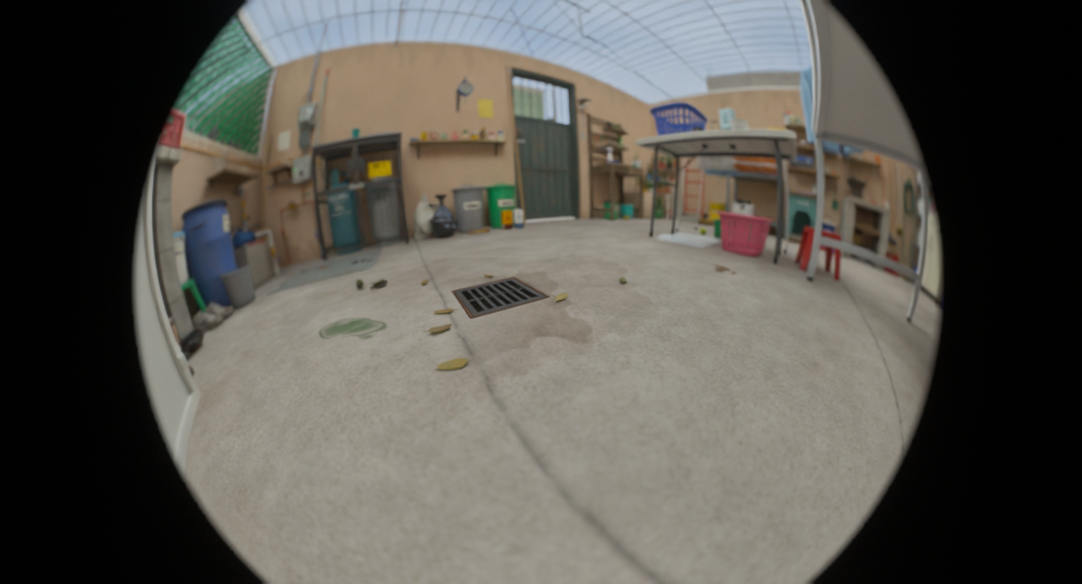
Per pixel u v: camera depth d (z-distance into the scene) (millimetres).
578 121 2948
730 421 207
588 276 791
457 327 491
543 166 3007
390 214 1845
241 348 306
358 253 1677
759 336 360
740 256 1050
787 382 226
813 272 601
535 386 320
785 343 315
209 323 326
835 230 1481
